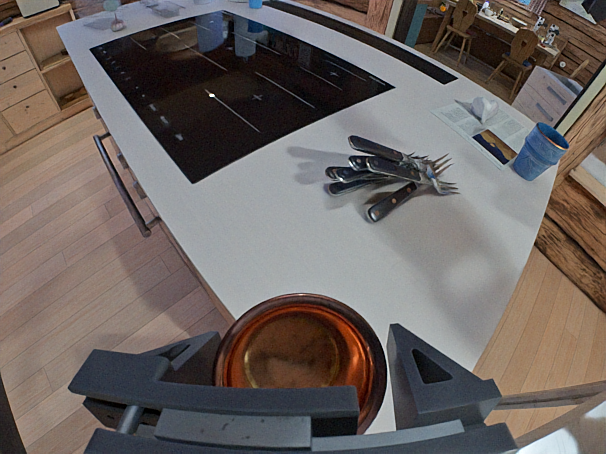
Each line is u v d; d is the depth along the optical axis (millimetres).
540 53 2398
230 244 331
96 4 1532
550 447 263
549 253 1504
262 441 54
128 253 1254
